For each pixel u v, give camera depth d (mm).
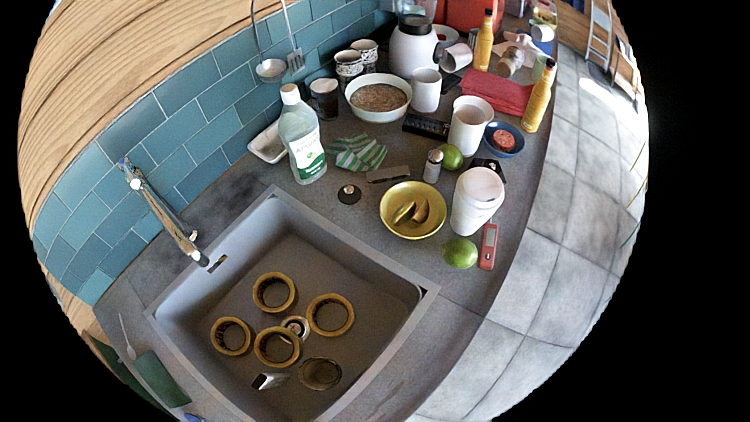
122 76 422
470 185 456
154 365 371
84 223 422
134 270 542
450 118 762
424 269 504
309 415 436
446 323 425
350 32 895
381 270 545
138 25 404
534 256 1276
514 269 1259
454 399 844
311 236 698
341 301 606
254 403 407
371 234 569
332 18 799
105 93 404
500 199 443
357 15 884
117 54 394
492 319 1108
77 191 395
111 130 432
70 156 373
